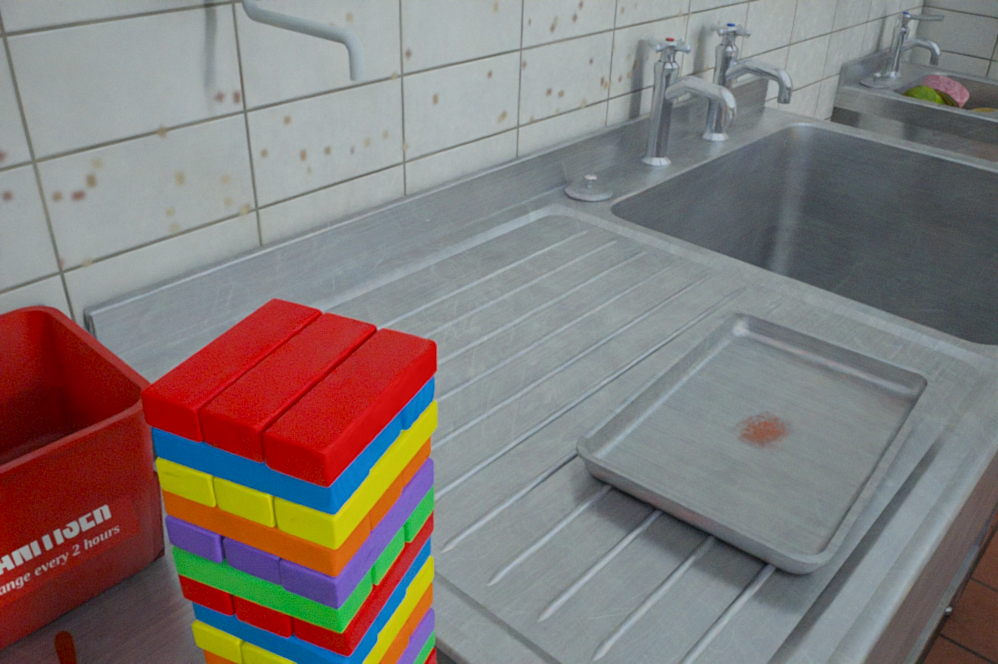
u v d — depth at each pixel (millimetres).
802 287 965
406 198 998
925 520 636
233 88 787
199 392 286
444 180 1048
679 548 615
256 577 315
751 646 541
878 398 777
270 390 288
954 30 2110
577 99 1189
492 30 1014
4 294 696
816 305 942
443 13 946
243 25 770
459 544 613
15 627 506
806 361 829
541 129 1154
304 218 906
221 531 309
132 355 795
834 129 1508
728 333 863
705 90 1200
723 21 1412
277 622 324
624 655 533
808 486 669
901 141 1457
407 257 1001
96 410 589
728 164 1394
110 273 762
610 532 628
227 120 794
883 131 1864
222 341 314
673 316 911
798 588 584
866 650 531
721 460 694
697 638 546
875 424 742
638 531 626
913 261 1488
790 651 531
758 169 1487
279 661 337
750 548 600
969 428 740
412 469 341
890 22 2005
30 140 667
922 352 862
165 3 709
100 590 546
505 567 591
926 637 1407
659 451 702
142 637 524
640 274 995
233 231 845
